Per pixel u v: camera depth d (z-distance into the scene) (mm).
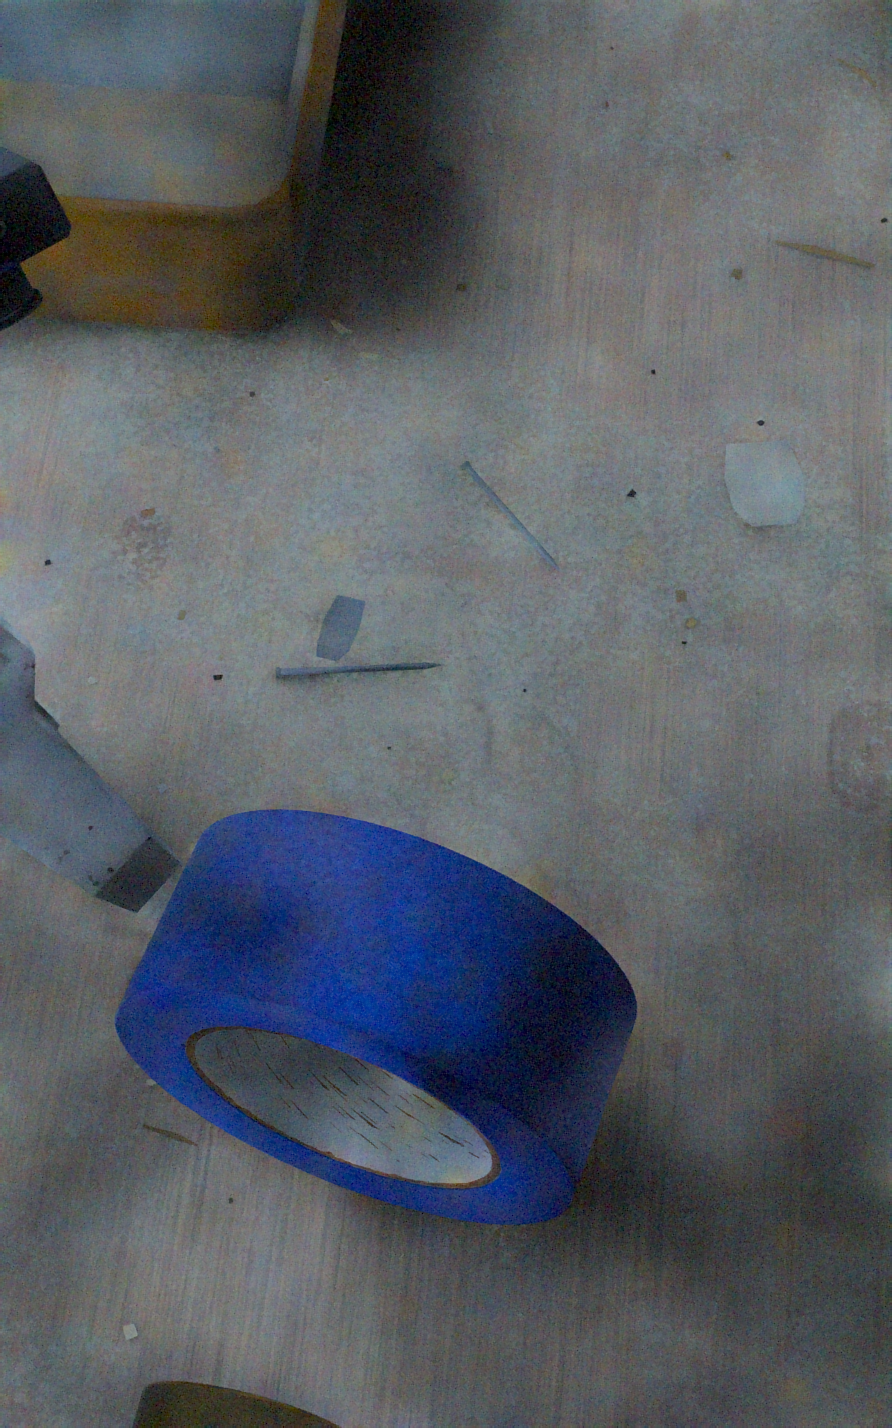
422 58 793
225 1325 568
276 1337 567
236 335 731
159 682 664
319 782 647
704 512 693
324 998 486
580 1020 511
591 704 659
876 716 656
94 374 723
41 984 616
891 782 645
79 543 690
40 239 432
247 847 518
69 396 718
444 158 769
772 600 677
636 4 805
